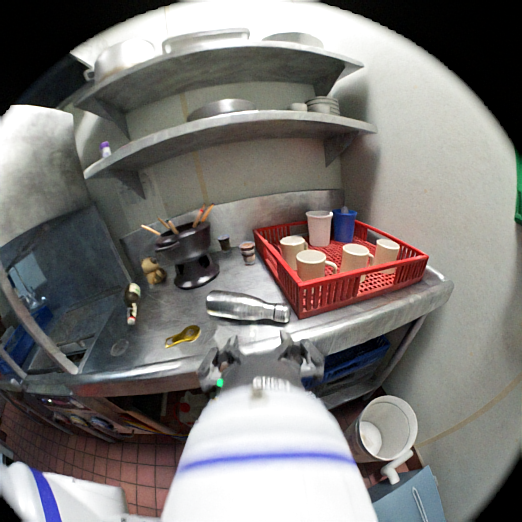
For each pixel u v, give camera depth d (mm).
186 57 174
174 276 755
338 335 321
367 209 690
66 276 688
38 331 276
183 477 51
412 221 461
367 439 741
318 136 583
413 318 358
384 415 698
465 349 311
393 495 294
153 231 555
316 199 795
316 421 71
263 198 766
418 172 334
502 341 154
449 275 361
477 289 252
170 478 731
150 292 685
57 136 207
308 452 53
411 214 453
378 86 213
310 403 89
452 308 368
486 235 175
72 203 407
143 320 540
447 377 388
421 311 349
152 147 387
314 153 689
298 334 325
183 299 592
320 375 173
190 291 624
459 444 235
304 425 67
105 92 183
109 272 753
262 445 56
